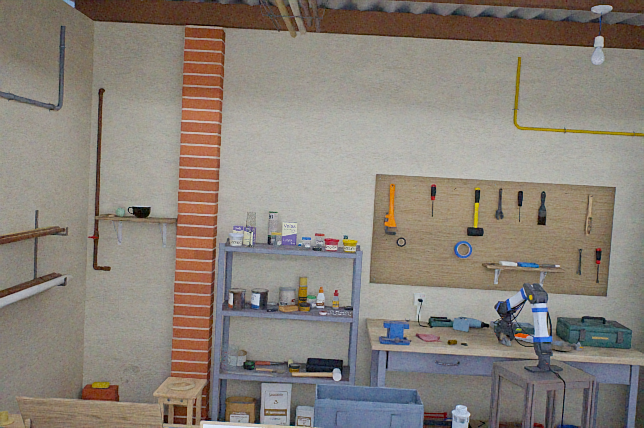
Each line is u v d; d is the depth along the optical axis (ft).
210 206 13.328
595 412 13.558
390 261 13.687
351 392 7.331
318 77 13.527
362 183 13.648
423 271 13.689
